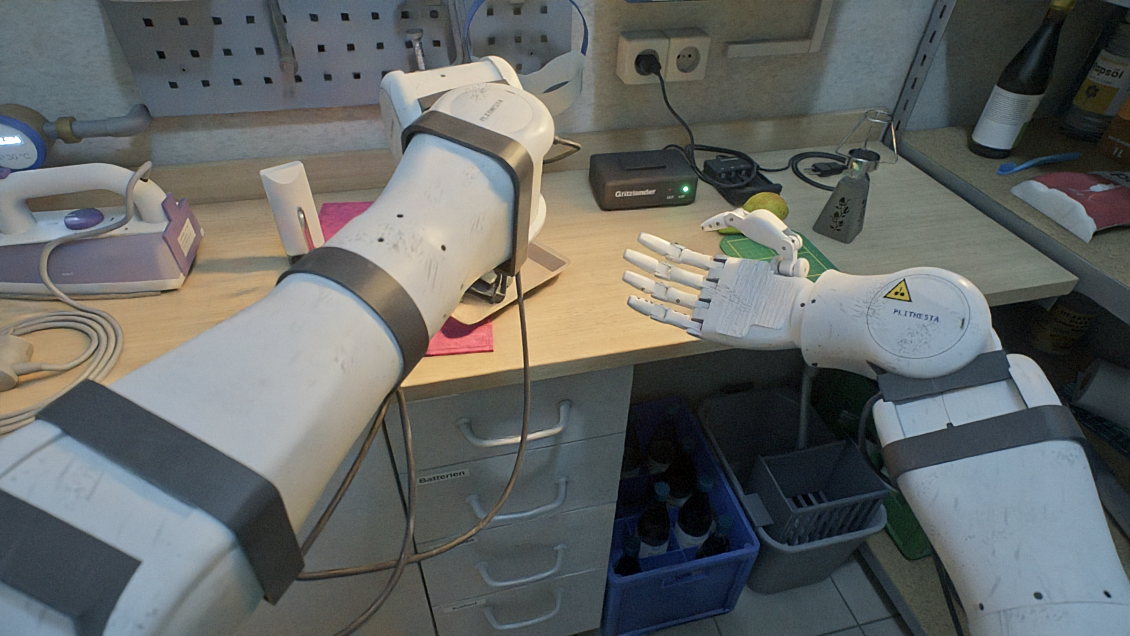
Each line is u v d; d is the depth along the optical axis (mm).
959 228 923
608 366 711
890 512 1374
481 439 727
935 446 374
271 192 730
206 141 879
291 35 805
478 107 403
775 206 851
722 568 1199
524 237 428
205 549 214
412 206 350
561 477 875
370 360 300
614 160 952
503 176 376
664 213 934
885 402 411
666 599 1226
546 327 728
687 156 952
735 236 885
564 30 885
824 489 1404
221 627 248
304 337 281
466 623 1087
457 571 969
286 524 255
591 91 973
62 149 842
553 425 798
